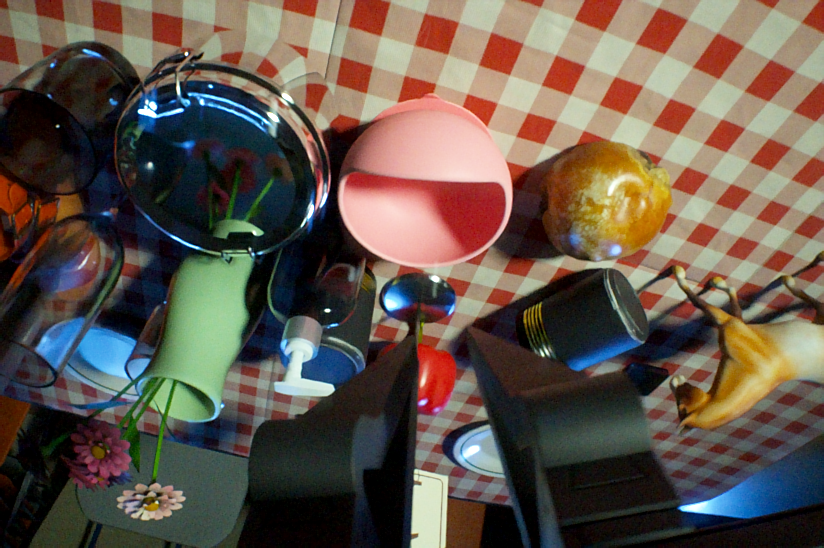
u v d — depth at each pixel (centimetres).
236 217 37.0
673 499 7.6
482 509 125.8
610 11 32.4
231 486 119.2
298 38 36.1
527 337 48.9
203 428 76.3
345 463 9.1
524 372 12.0
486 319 55.7
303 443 9.4
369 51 36.4
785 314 51.8
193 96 30.0
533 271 50.3
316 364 46.0
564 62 35.6
